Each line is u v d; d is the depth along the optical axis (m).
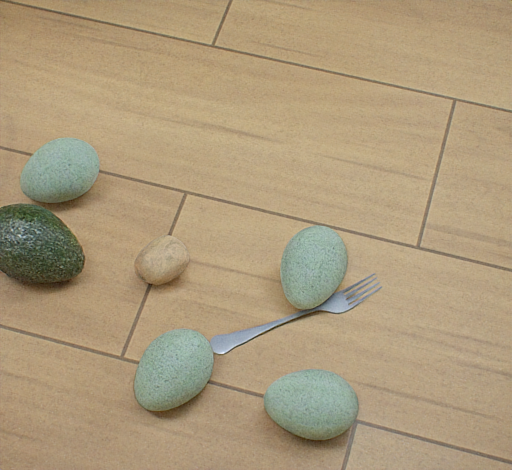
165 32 1.205
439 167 1.109
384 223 1.074
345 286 1.038
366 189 1.095
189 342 0.942
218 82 1.168
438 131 1.132
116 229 1.073
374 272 1.046
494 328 1.014
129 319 1.021
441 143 1.124
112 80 1.170
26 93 1.162
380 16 1.216
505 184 1.098
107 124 1.140
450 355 1.000
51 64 1.182
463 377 0.988
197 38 1.200
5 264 0.997
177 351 0.935
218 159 1.116
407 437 0.959
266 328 1.011
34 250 0.990
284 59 1.184
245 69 1.177
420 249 1.059
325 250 0.993
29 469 0.946
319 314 1.023
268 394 0.935
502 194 1.091
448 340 1.008
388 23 1.210
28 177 1.055
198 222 1.076
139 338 1.011
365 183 1.099
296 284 0.993
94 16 1.218
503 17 1.214
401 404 0.975
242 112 1.147
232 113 1.146
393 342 1.007
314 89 1.162
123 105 1.153
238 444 0.957
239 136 1.131
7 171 1.109
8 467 0.947
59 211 1.084
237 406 0.975
